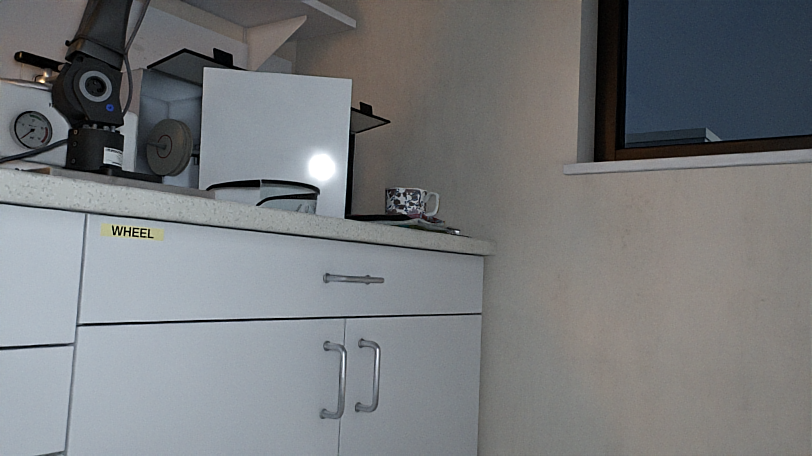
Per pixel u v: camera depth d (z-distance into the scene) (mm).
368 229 1126
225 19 1693
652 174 1334
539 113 1475
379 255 1198
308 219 1014
